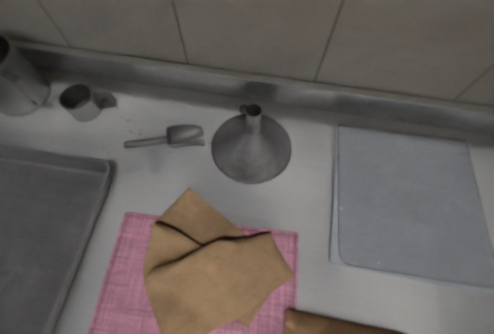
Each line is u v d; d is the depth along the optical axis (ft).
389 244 1.379
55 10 1.545
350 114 1.757
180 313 1.240
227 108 1.794
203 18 1.405
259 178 1.531
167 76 1.766
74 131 1.726
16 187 1.559
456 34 1.225
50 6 1.526
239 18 1.364
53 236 1.436
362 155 1.603
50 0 1.489
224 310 1.230
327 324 1.226
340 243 1.384
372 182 1.528
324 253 1.388
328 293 1.307
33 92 1.618
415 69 1.436
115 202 1.517
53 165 1.610
